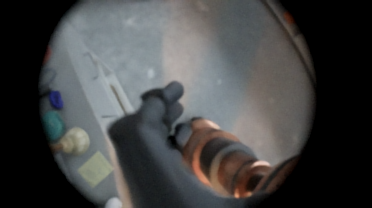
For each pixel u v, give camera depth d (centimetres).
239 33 155.7
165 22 143.0
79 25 128.0
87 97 34.9
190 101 131.4
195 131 100.2
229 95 138.7
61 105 32.0
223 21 155.3
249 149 62.4
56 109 32.7
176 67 135.4
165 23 142.7
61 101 32.6
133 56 130.8
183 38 142.5
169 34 140.9
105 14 134.5
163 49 136.8
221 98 136.8
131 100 123.2
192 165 74.4
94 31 129.3
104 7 135.9
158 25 141.0
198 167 74.2
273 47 161.2
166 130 6.4
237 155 56.0
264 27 165.4
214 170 58.2
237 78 143.8
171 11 146.8
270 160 133.2
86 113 34.0
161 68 132.9
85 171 31.0
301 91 157.2
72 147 27.4
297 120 148.0
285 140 140.3
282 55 161.7
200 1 156.1
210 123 103.9
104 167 32.1
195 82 135.6
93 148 32.7
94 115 34.2
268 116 141.8
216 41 148.2
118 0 140.0
